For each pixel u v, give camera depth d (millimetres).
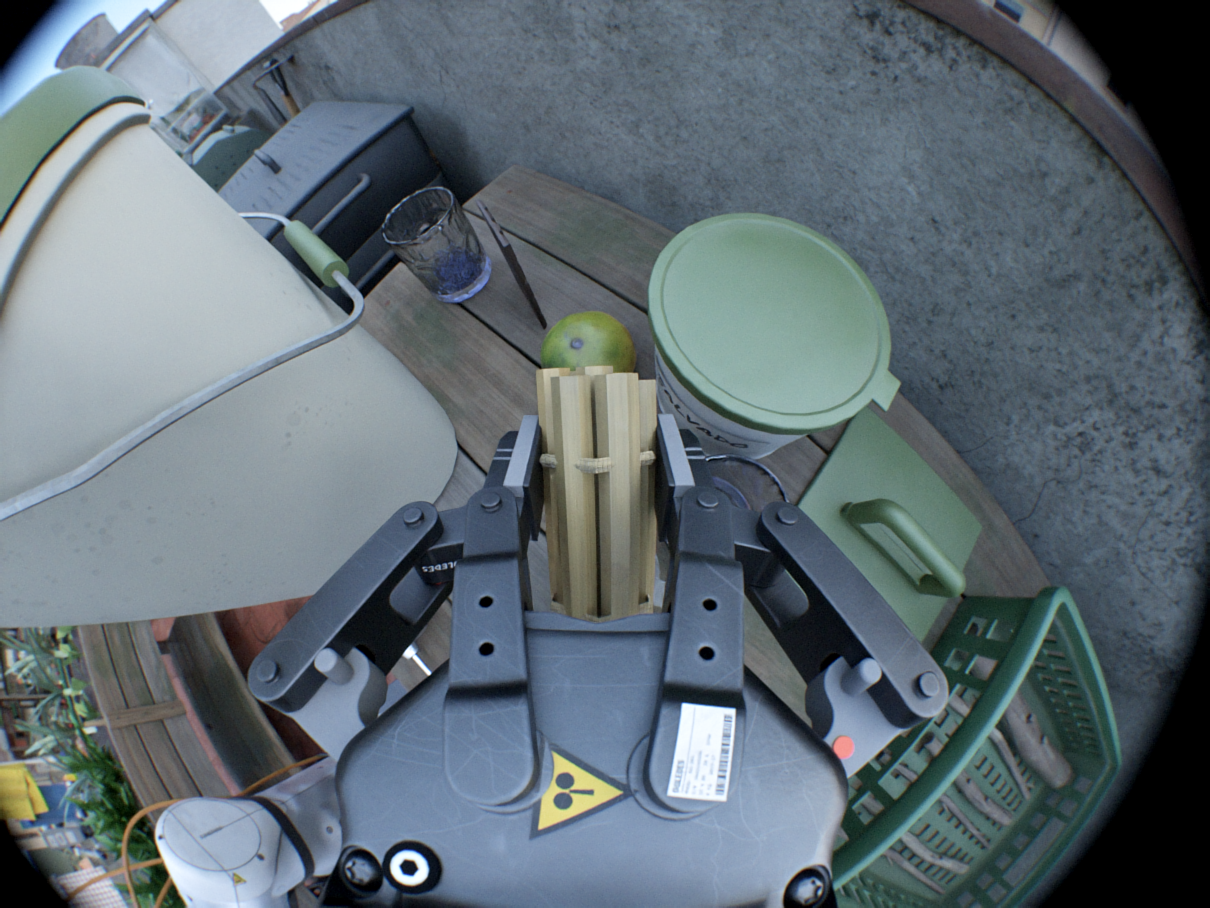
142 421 84
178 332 88
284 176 433
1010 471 203
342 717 52
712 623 53
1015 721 119
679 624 54
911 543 184
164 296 78
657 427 110
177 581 132
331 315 202
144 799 289
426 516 85
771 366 176
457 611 59
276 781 831
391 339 400
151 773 371
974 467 251
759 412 171
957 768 92
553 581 122
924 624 208
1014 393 163
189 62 1540
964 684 141
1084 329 76
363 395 201
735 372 180
